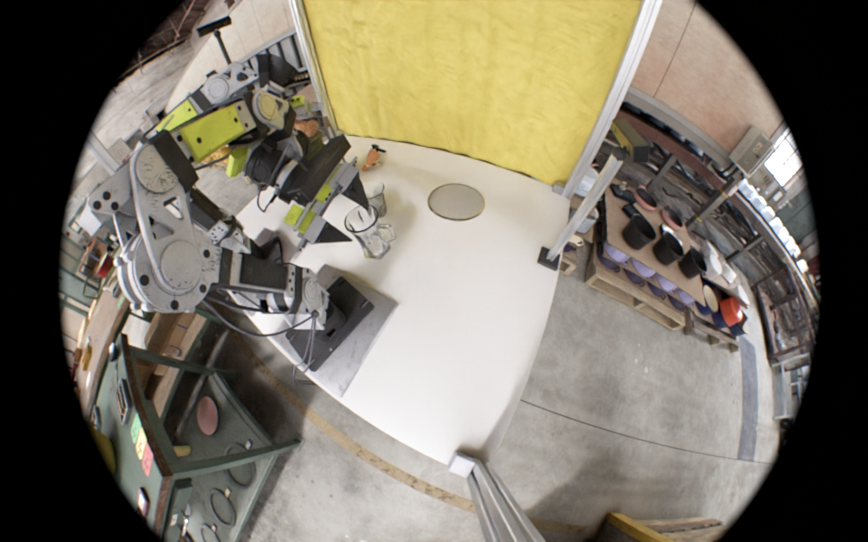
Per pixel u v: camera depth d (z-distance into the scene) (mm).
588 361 1106
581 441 880
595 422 924
